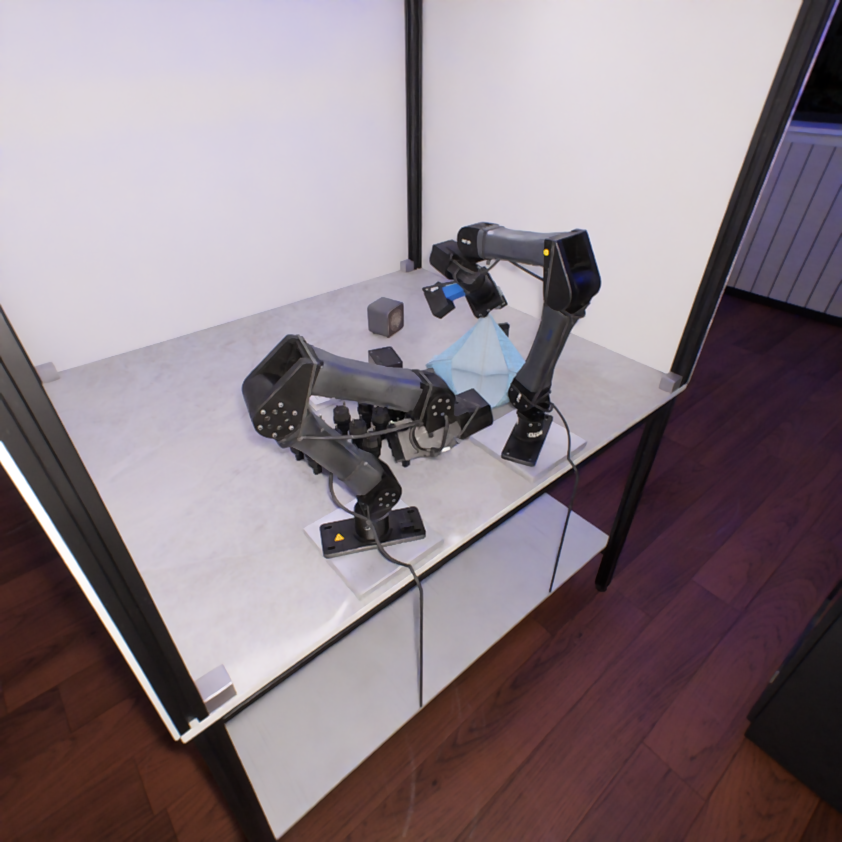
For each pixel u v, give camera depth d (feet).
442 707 5.242
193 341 5.196
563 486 7.721
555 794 4.677
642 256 4.450
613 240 4.594
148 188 4.526
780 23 3.271
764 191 11.738
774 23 3.291
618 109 4.156
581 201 4.686
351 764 4.174
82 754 4.961
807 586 6.386
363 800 4.640
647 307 4.590
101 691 5.404
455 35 5.051
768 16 3.301
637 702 5.293
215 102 4.556
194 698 2.265
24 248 4.187
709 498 7.534
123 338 4.948
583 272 3.002
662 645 5.769
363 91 5.345
